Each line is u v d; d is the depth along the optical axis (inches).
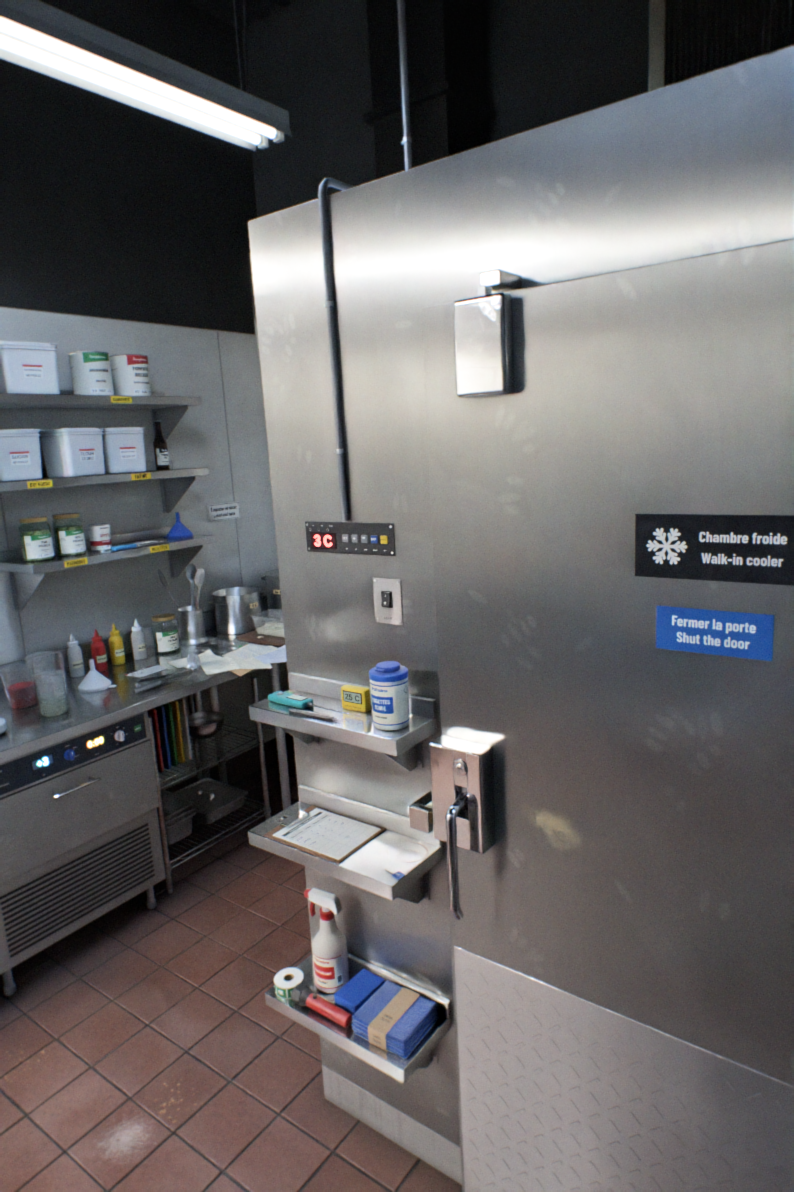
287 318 64.76
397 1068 63.76
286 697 68.27
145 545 130.52
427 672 63.10
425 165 54.21
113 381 127.88
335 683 69.05
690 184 44.26
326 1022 69.12
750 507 42.48
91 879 109.09
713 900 48.29
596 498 47.77
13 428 120.10
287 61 144.92
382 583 64.00
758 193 42.31
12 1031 95.79
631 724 49.32
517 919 58.06
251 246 65.62
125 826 113.17
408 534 61.50
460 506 53.92
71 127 123.94
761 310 40.28
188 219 143.48
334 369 62.00
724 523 43.46
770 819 45.16
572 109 115.26
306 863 65.71
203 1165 76.24
